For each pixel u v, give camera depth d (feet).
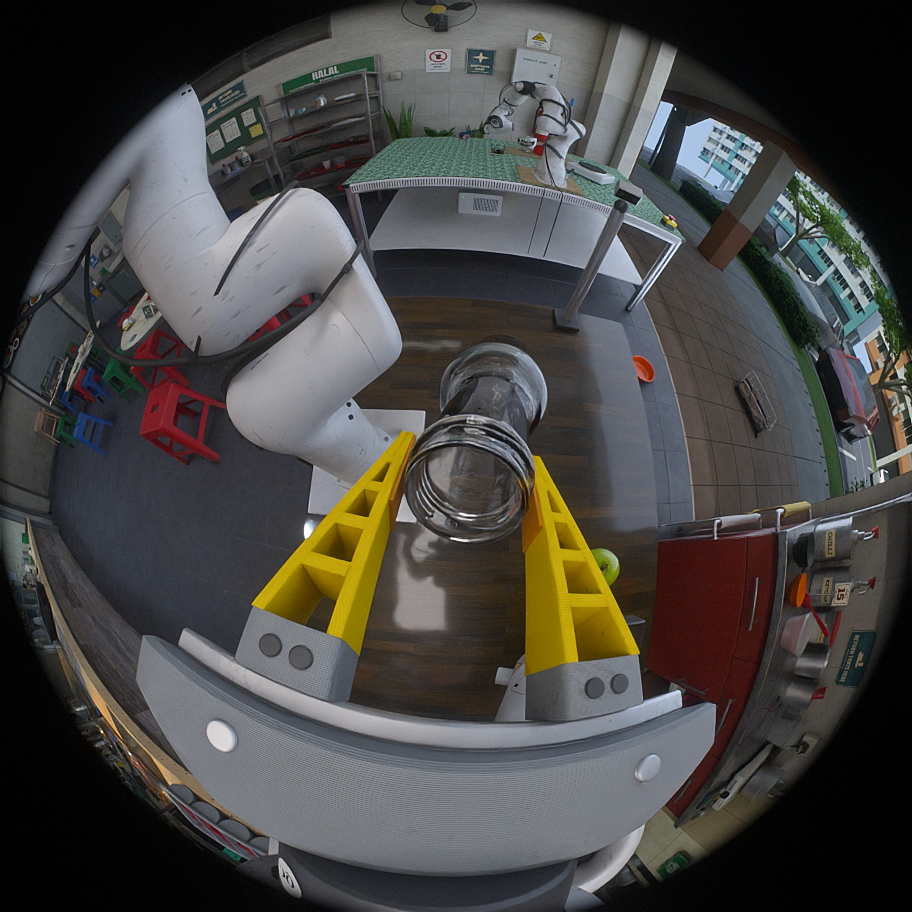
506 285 5.082
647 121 1.875
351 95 2.146
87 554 2.751
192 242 0.260
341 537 0.207
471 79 2.245
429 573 1.482
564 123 1.660
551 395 1.784
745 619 1.329
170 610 3.053
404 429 1.625
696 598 2.107
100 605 2.117
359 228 3.687
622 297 5.269
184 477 3.810
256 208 0.336
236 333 0.476
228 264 0.345
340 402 0.744
